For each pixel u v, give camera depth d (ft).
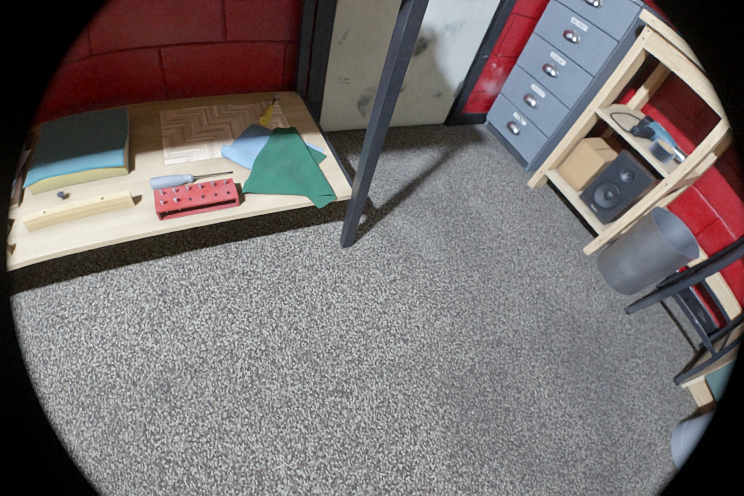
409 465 2.554
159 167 2.688
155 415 2.293
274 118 3.429
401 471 2.514
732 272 3.937
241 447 2.338
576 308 4.003
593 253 4.735
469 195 4.753
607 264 4.394
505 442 2.838
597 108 3.998
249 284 3.125
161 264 3.003
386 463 2.525
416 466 2.561
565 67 4.339
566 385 3.330
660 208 4.012
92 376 2.299
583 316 3.956
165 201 2.373
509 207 4.830
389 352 3.082
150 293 2.819
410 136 5.257
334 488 2.333
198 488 2.100
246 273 3.183
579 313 3.968
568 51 4.226
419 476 2.521
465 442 2.763
